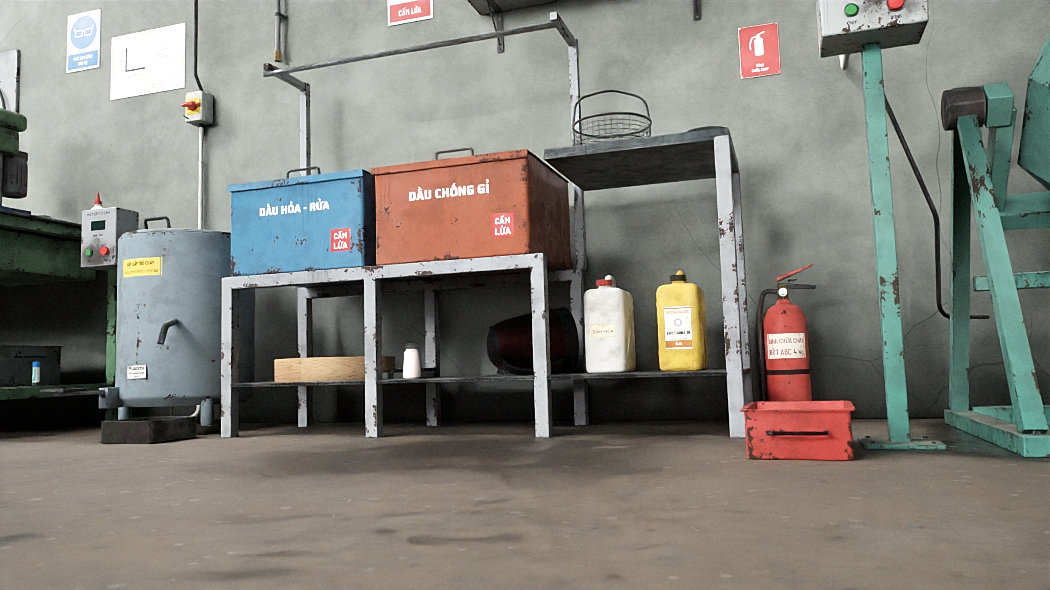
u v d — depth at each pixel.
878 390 2.485
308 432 2.635
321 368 2.484
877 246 1.772
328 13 3.263
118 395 2.714
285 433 2.622
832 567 0.755
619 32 2.853
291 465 1.716
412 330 3.023
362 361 2.529
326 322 3.147
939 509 1.018
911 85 2.526
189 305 2.701
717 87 2.724
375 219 2.506
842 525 0.940
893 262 1.758
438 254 2.339
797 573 0.738
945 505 1.044
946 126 1.941
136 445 2.336
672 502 1.127
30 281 3.329
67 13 3.735
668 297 2.266
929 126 2.500
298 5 3.314
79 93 3.670
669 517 1.020
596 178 2.509
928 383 2.442
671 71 2.780
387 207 2.407
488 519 1.043
